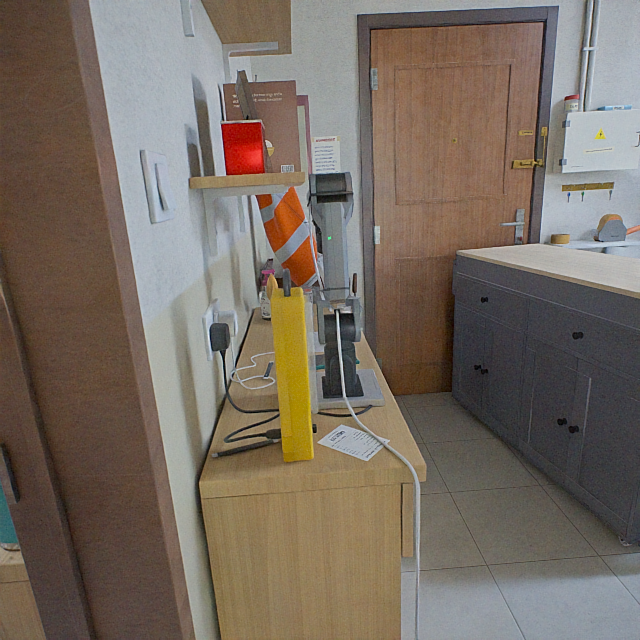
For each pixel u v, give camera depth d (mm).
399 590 758
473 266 2344
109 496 500
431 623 1396
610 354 1562
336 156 2473
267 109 1211
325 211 872
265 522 709
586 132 2415
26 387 448
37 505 499
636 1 2337
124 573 529
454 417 2605
